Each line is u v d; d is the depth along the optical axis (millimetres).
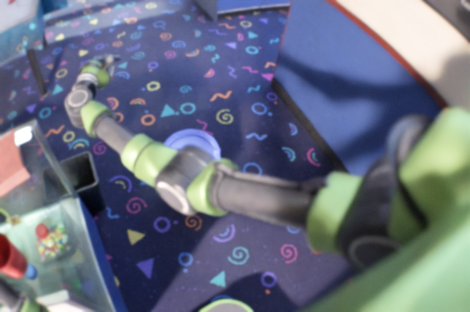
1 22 1475
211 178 495
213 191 485
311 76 1886
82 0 3086
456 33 860
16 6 1607
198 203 502
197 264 1556
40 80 1970
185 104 2175
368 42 1352
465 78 908
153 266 1520
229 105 2210
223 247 1625
